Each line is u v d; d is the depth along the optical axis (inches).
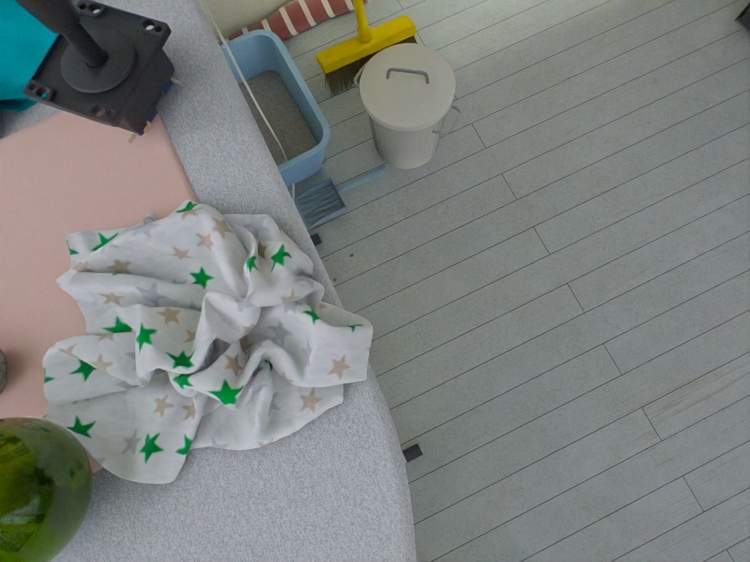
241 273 14.93
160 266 16.01
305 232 16.54
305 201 52.72
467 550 44.65
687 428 46.30
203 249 15.47
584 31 56.85
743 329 48.21
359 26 51.03
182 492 14.55
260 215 15.66
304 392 14.87
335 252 51.83
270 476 14.53
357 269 51.30
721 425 46.23
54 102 15.60
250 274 13.76
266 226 15.53
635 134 53.55
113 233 16.51
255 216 15.63
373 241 51.94
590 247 50.80
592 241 50.94
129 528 14.39
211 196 16.74
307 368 14.19
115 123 15.27
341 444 14.63
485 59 56.53
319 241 51.18
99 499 14.62
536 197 52.33
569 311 49.34
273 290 13.64
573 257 50.63
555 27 57.14
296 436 14.75
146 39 16.05
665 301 49.17
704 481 45.17
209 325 13.89
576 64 55.88
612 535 44.44
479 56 56.65
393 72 44.97
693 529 44.28
